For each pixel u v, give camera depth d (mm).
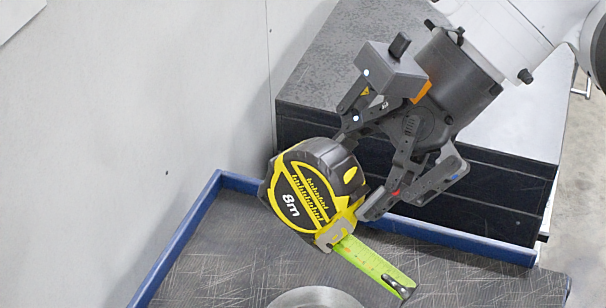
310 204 643
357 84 674
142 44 941
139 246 1074
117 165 957
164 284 1024
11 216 760
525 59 579
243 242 1078
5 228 754
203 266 1047
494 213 1294
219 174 1140
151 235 1104
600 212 2367
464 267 1037
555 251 2252
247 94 1345
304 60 1385
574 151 2586
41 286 846
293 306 973
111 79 891
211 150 1248
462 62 588
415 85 570
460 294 1003
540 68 1363
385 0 1539
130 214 1024
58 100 795
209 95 1185
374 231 1090
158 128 1043
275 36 1411
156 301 1002
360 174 647
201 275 1035
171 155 1105
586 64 571
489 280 1019
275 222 1106
